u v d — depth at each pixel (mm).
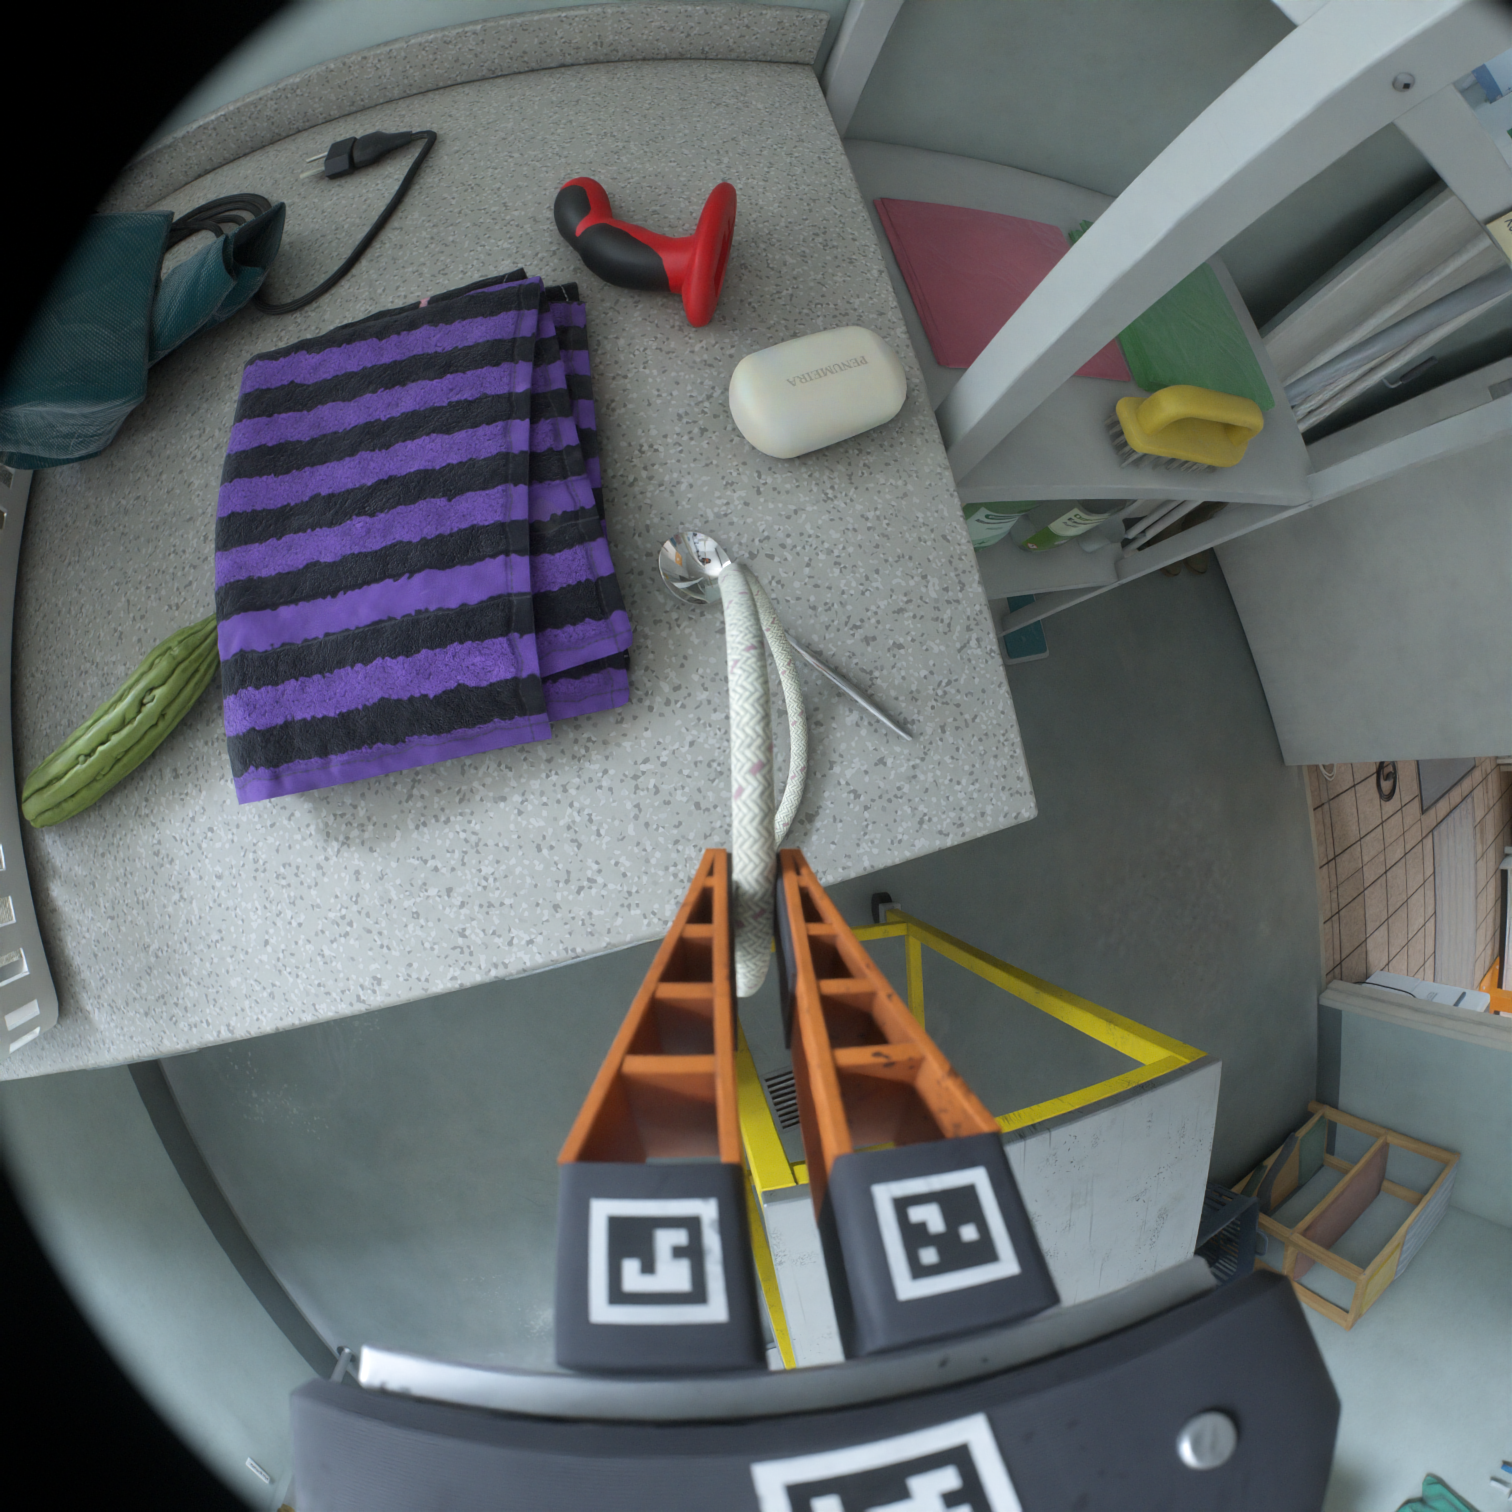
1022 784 310
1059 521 728
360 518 175
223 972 166
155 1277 323
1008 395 268
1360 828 1885
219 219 126
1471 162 83
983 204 417
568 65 210
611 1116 62
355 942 196
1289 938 1709
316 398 161
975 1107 68
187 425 150
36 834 111
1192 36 249
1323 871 1784
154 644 152
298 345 149
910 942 1031
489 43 162
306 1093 776
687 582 250
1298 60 76
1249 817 1632
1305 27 66
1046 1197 367
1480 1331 749
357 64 118
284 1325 581
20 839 101
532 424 204
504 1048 952
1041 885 1363
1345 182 409
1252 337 545
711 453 258
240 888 174
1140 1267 403
